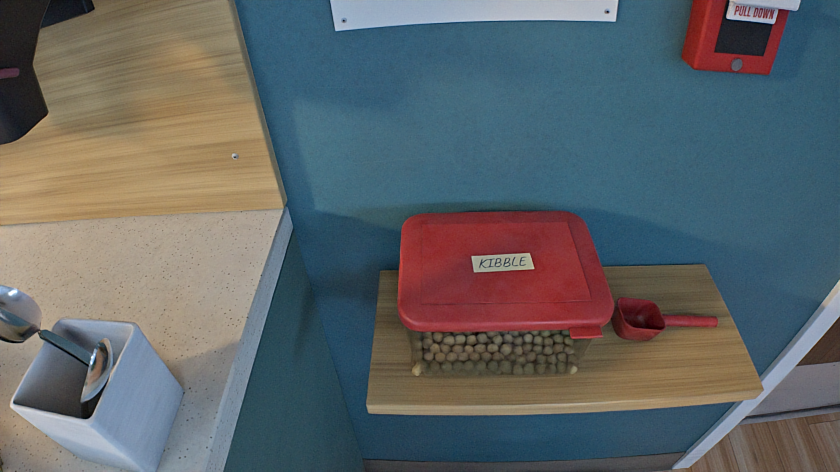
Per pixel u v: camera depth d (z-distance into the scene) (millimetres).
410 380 491
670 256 530
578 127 434
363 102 454
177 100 457
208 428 352
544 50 386
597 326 377
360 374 816
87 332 337
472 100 435
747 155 411
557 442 942
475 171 492
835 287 511
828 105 346
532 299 400
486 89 424
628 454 970
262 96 463
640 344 466
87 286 502
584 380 450
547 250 440
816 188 415
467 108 442
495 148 468
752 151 406
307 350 629
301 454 584
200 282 478
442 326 402
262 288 467
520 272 426
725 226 482
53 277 526
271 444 475
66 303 487
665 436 890
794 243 477
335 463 790
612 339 478
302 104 465
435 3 370
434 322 403
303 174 528
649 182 462
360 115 465
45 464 339
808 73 332
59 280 519
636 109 407
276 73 443
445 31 391
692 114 396
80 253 552
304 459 597
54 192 575
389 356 518
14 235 617
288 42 419
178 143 496
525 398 450
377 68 427
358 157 502
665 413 815
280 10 397
